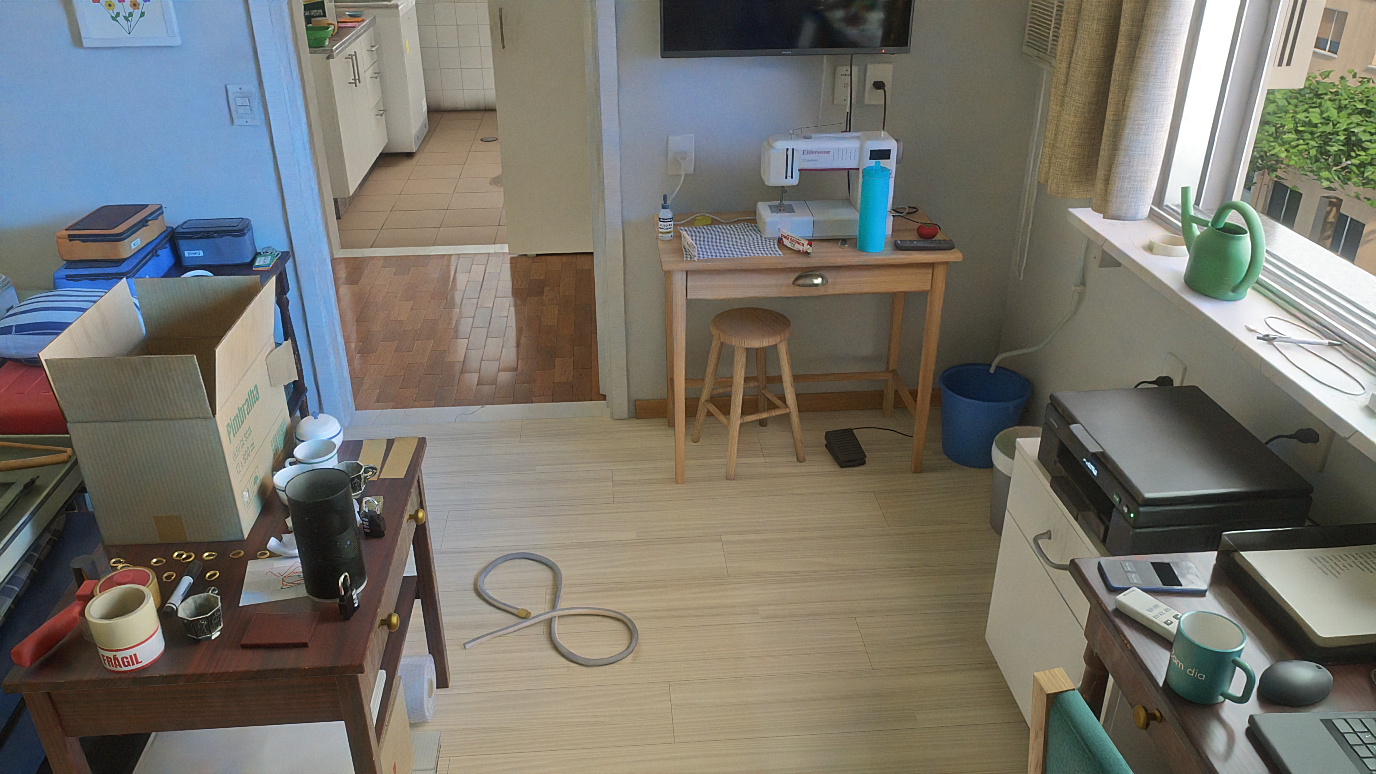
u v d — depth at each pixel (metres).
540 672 2.526
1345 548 1.656
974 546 2.967
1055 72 2.407
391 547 1.870
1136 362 2.683
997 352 3.635
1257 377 2.184
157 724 1.656
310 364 3.463
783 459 3.392
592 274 4.859
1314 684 1.388
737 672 2.522
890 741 2.326
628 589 2.805
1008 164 3.328
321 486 1.745
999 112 3.249
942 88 3.201
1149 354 2.617
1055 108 2.423
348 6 6.288
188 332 2.062
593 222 3.491
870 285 3.008
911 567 2.883
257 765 1.844
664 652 2.586
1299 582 1.581
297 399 3.353
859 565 2.892
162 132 3.088
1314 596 1.552
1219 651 1.349
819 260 2.924
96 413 1.756
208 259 3.110
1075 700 1.175
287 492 1.687
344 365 3.555
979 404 3.197
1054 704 1.191
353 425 3.606
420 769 2.212
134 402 1.748
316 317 3.375
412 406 3.729
